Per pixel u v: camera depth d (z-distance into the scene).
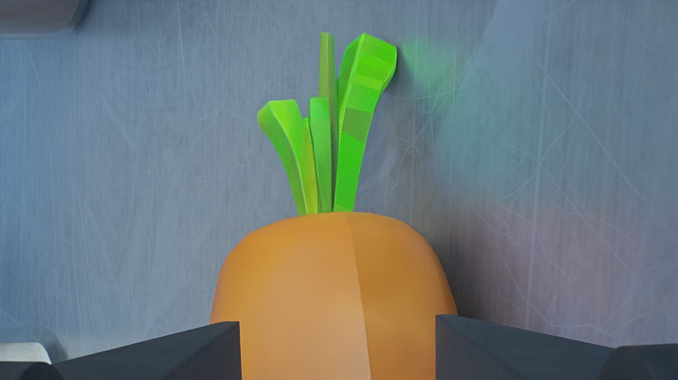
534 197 0.218
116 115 0.365
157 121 0.342
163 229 0.342
